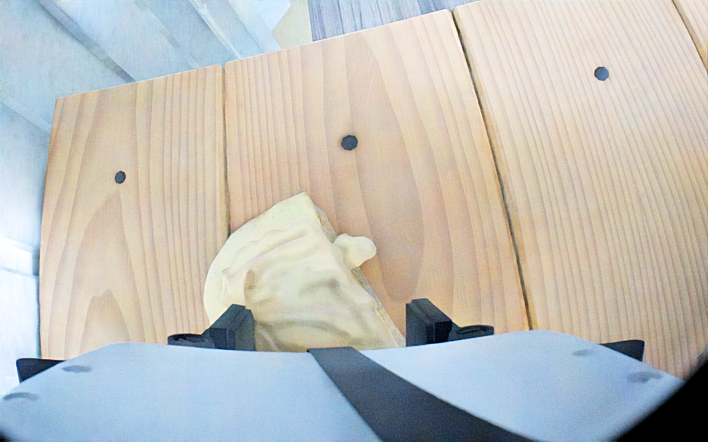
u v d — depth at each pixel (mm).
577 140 185
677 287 127
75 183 239
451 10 1243
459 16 240
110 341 178
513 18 230
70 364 55
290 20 1362
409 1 1295
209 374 58
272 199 209
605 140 180
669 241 141
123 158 242
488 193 184
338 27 1309
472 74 224
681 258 134
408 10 1280
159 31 487
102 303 192
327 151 217
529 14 228
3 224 204
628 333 125
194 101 252
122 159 241
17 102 251
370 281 176
